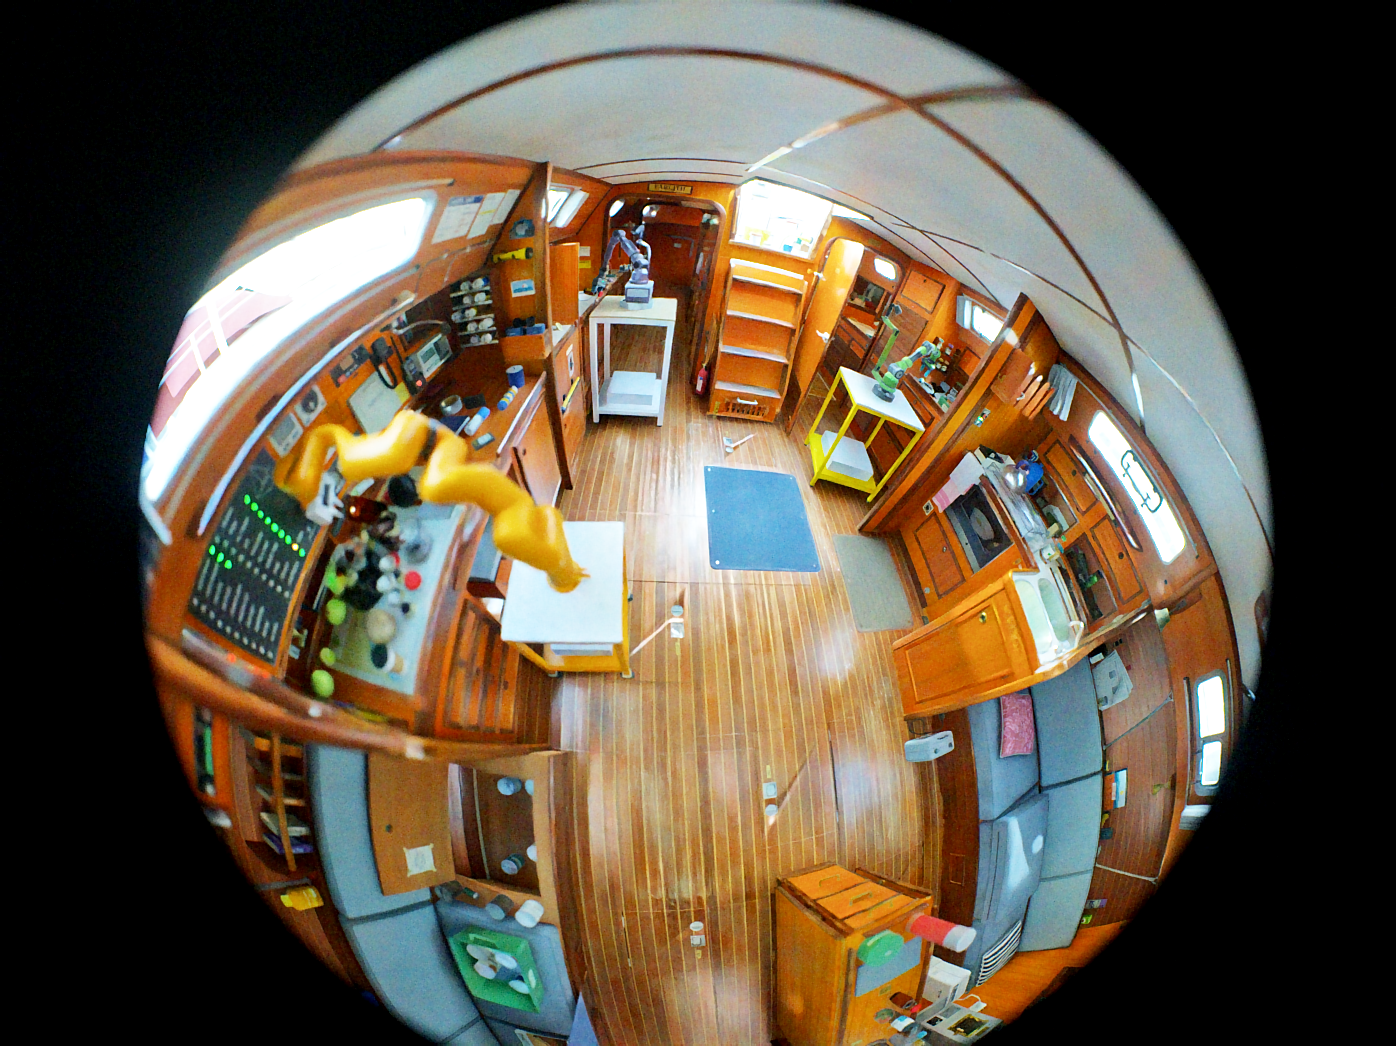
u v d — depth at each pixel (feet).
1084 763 2.206
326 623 1.755
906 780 4.321
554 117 0.610
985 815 2.874
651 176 3.690
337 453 1.784
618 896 2.801
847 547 7.024
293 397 0.701
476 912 1.448
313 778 0.867
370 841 1.061
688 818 3.743
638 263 5.048
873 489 7.638
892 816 3.917
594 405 7.400
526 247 2.548
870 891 2.055
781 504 7.364
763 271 6.440
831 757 4.523
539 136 0.854
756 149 1.693
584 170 2.419
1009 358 3.193
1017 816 2.365
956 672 4.023
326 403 1.480
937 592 5.985
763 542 6.680
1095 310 0.887
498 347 3.728
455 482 1.611
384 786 1.594
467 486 1.688
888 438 7.962
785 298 6.943
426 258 1.396
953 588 5.532
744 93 0.523
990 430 4.590
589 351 6.533
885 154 0.919
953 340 5.824
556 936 1.586
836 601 6.215
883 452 8.225
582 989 1.120
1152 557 1.647
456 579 2.470
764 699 4.966
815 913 2.048
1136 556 2.044
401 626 2.049
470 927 1.173
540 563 2.262
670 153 2.041
